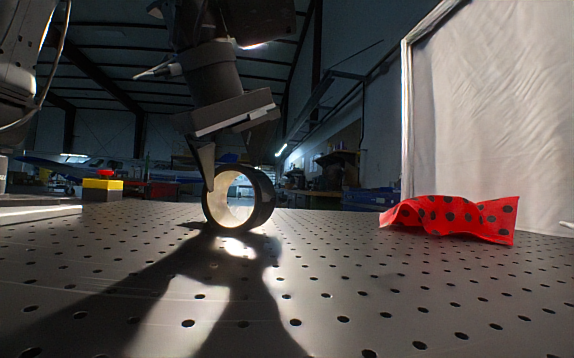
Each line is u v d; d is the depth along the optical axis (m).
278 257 0.198
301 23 8.039
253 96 0.226
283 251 0.218
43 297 0.088
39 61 9.980
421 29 0.705
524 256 0.211
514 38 0.434
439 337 0.086
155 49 9.584
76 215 0.294
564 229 0.327
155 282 0.126
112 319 0.084
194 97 0.213
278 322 0.098
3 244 0.140
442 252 0.235
